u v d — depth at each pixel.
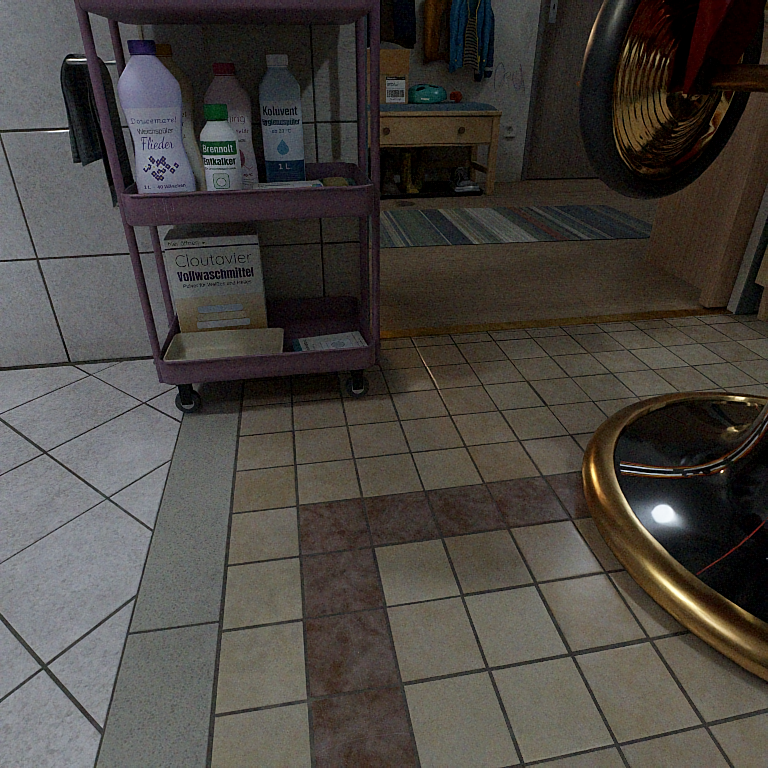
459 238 2.190
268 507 0.847
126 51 0.981
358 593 0.707
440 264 1.909
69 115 0.837
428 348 1.332
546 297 1.633
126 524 0.813
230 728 0.558
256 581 0.723
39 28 0.940
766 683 0.596
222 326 1.144
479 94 3.082
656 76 0.521
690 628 0.634
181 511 0.838
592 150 0.545
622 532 0.736
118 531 0.801
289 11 0.777
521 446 0.986
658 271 1.852
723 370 1.236
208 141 0.860
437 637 0.651
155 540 0.786
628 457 0.879
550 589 0.712
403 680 0.605
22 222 1.091
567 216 2.534
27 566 0.741
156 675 0.607
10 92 0.979
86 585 0.715
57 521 0.817
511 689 0.595
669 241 1.825
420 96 2.762
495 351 1.318
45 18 0.935
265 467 0.934
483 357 1.291
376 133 0.898
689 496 0.783
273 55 0.936
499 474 0.917
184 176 0.886
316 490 0.882
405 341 1.366
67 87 0.828
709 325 1.460
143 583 0.719
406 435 1.016
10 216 1.082
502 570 0.740
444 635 0.654
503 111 3.150
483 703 0.581
